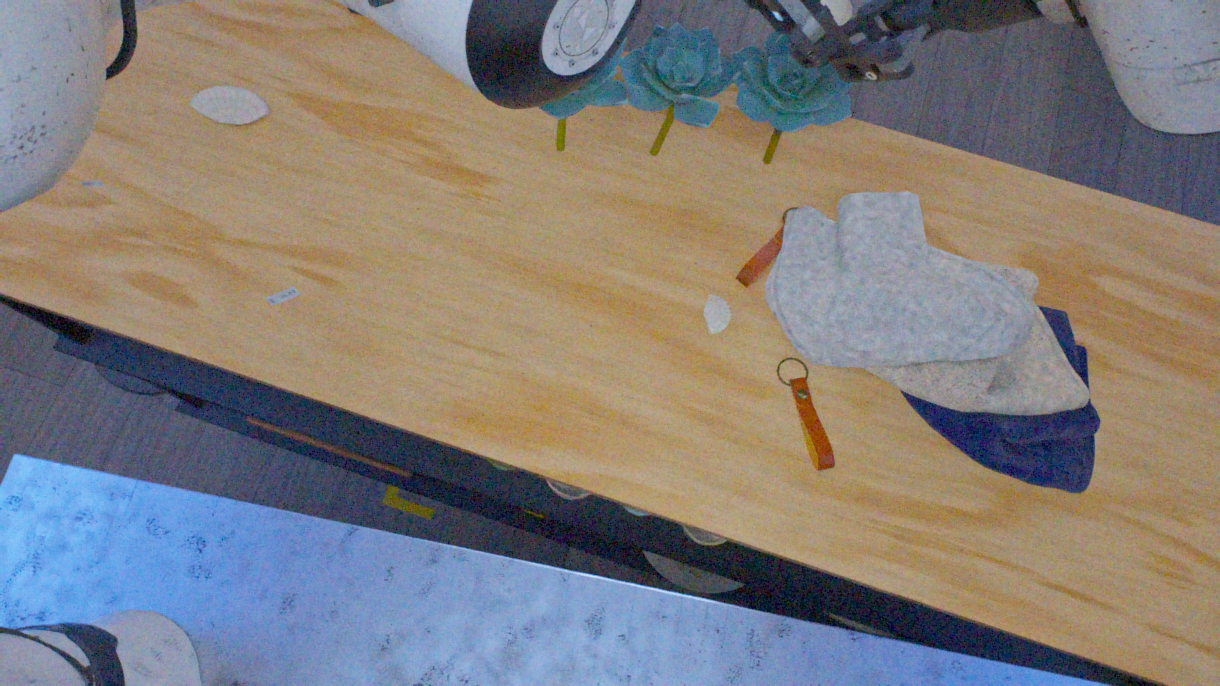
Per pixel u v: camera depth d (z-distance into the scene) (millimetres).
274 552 779
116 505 789
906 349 781
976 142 2126
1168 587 804
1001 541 814
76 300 865
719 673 757
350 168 923
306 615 763
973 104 2163
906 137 956
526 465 824
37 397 1847
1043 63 2210
